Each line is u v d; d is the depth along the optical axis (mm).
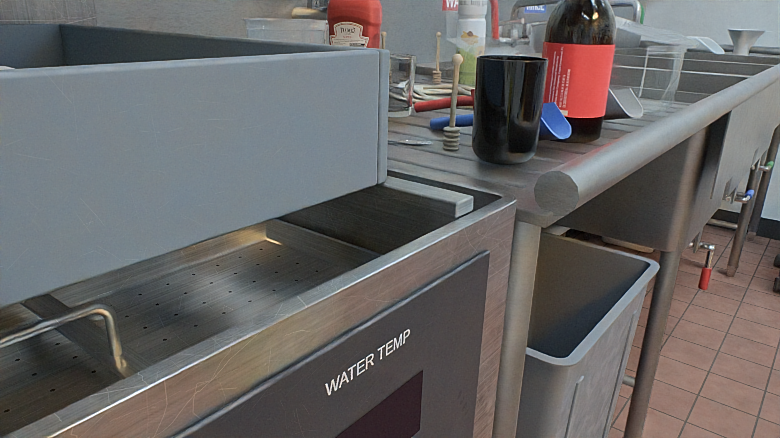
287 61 347
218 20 1044
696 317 2141
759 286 2403
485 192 482
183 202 313
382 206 557
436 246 378
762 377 1795
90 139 266
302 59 356
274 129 351
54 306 450
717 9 2819
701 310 2193
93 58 664
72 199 266
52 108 250
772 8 2686
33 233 256
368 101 414
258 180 351
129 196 288
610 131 836
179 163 305
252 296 529
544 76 590
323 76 374
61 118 254
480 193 485
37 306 449
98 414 212
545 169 624
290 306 289
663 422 1584
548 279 1241
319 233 622
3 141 239
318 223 619
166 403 235
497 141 602
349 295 316
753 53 2714
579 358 788
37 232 257
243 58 324
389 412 370
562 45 706
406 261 353
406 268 355
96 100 264
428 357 396
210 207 328
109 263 288
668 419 1596
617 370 1094
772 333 2047
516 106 586
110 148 275
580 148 726
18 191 247
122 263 293
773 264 2621
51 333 462
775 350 1943
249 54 499
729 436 1538
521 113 589
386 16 1402
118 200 284
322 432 319
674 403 1663
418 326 375
